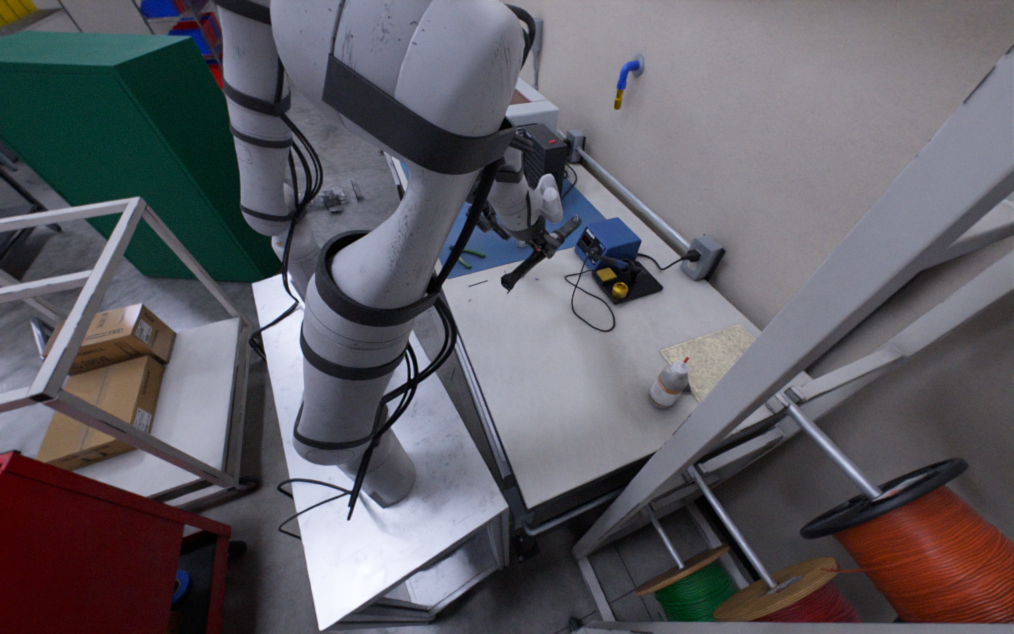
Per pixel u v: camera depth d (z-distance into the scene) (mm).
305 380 343
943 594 393
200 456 1374
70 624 740
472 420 1737
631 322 974
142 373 1494
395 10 148
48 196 2971
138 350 1541
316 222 2780
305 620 1249
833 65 701
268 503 1488
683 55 1000
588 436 764
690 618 923
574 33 1422
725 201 1006
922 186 212
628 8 1134
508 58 168
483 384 843
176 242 1484
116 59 1466
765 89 828
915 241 222
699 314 996
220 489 1371
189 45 1711
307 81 170
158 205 1913
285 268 820
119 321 1520
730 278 1063
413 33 150
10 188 3044
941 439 708
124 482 1310
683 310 1005
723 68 905
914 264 235
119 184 1830
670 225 1229
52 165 1773
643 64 1138
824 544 1020
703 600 926
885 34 624
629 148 1313
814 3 702
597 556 1382
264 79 566
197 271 1595
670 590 969
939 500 424
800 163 804
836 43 688
